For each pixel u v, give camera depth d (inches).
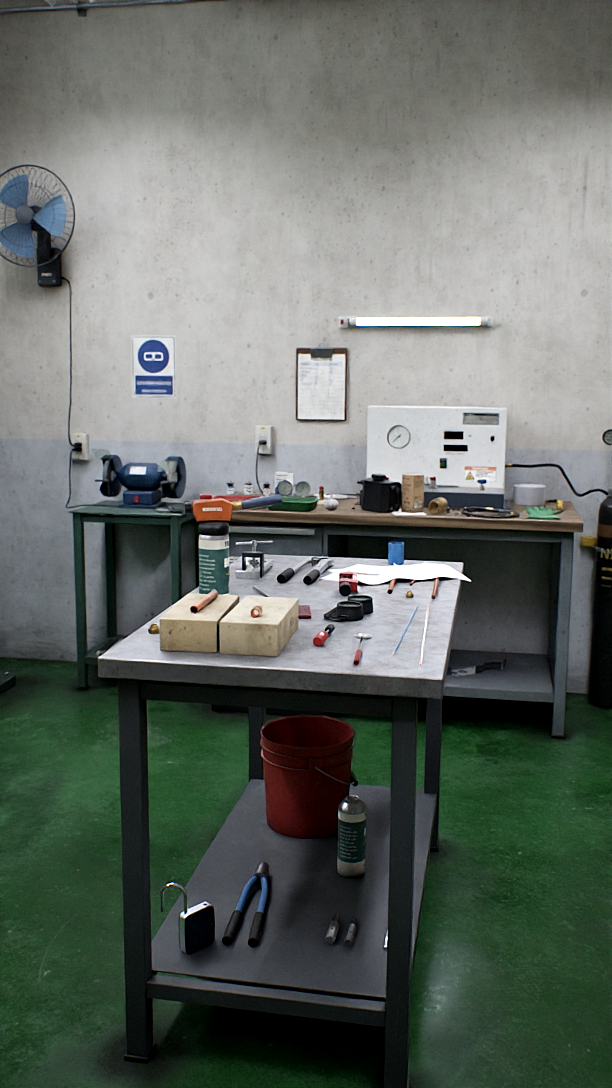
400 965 75.55
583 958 95.94
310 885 95.19
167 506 178.47
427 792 116.41
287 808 104.47
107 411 184.09
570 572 149.97
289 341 175.96
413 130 166.65
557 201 164.32
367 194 169.62
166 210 176.25
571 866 113.95
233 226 174.56
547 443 170.71
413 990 90.74
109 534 185.73
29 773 139.22
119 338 181.48
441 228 168.31
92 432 185.26
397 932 75.17
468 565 176.47
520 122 163.44
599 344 166.66
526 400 170.22
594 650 168.62
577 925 101.70
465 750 149.01
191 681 73.80
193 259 176.75
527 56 161.69
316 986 79.47
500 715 164.51
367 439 168.64
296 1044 83.30
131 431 183.86
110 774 139.08
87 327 182.25
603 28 159.02
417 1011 87.75
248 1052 82.27
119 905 104.85
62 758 144.73
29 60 176.46
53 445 187.06
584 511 171.39
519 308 168.06
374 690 71.35
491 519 149.01
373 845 103.39
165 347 180.02
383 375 173.93
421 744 151.30
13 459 188.96
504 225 166.41
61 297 182.24
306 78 168.44
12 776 138.14
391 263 170.69
